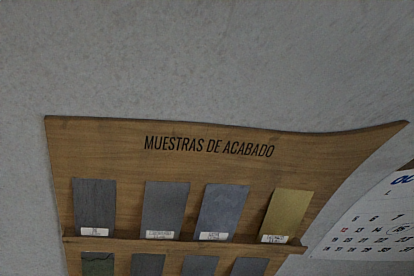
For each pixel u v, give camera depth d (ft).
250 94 1.518
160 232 2.167
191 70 1.444
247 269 2.594
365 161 1.822
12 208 2.216
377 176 1.910
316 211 2.076
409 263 2.605
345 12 1.331
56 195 2.044
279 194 1.961
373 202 2.062
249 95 1.522
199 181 1.922
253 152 1.739
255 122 1.639
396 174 1.905
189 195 2.014
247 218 2.164
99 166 1.854
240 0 1.247
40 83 1.517
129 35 1.333
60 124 1.648
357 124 1.649
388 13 1.370
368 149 1.714
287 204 2.006
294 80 1.462
